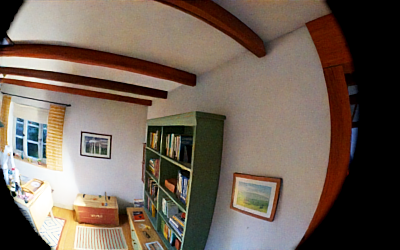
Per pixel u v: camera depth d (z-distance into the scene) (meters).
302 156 0.367
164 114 1.837
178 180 0.897
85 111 2.137
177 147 0.982
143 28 0.620
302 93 0.408
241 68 0.767
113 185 2.183
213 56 0.853
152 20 0.561
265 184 0.482
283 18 0.380
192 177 0.700
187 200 0.688
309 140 0.352
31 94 1.564
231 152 0.756
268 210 0.412
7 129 1.080
